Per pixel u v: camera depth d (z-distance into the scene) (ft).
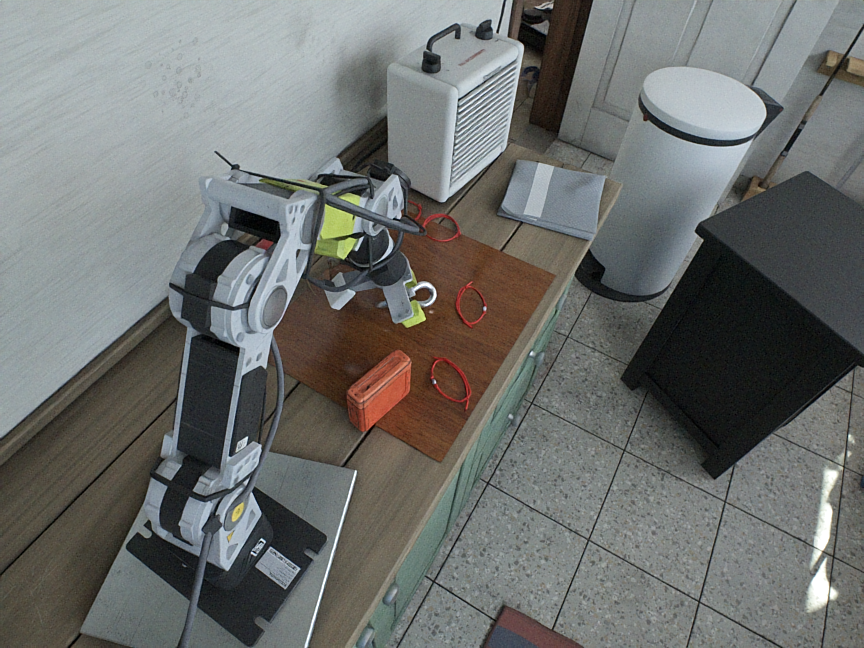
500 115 3.170
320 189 1.393
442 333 2.608
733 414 4.571
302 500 2.045
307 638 1.763
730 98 4.904
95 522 1.998
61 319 2.137
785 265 3.760
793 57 5.911
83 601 1.832
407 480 2.158
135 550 1.876
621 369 5.781
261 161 2.775
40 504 2.028
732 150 4.820
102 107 1.907
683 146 4.837
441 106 2.679
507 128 3.337
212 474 1.529
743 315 4.106
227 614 1.768
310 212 1.405
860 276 3.729
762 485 5.034
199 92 2.248
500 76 2.899
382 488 2.134
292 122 2.852
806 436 5.372
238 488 1.572
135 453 2.173
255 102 2.555
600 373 5.738
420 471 2.184
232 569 1.726
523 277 2.857
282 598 1.807
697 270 4.278
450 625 4.216
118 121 1.985
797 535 4.752
